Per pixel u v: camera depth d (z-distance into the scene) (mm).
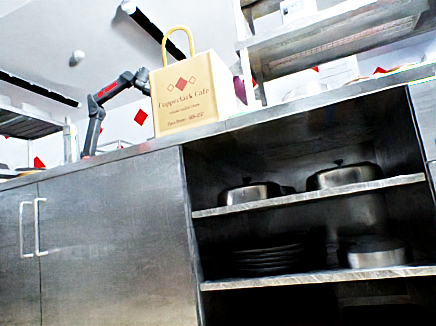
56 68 3260
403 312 1010
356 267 799
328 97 809
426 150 709
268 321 1066
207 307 941
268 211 1527
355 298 1322
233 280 896
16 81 3259
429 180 718
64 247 1094
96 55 3140
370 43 1361
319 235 1069
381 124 1117
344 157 1423
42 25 2604
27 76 3327
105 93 1577
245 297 1294
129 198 1011
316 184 885
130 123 4351
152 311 930
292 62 1486
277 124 918
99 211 1053
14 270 1176
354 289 1343
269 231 1514
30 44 2820
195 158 1068
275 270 880
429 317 899
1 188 1265
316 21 1175
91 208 1068
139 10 2543
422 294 1007
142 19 2602
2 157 3816
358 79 1164
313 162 1473
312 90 1238
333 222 1408
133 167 1020
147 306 938
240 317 1105
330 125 1022
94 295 1019
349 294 1348
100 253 1030
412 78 739
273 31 1237
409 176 745
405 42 3850
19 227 1194
